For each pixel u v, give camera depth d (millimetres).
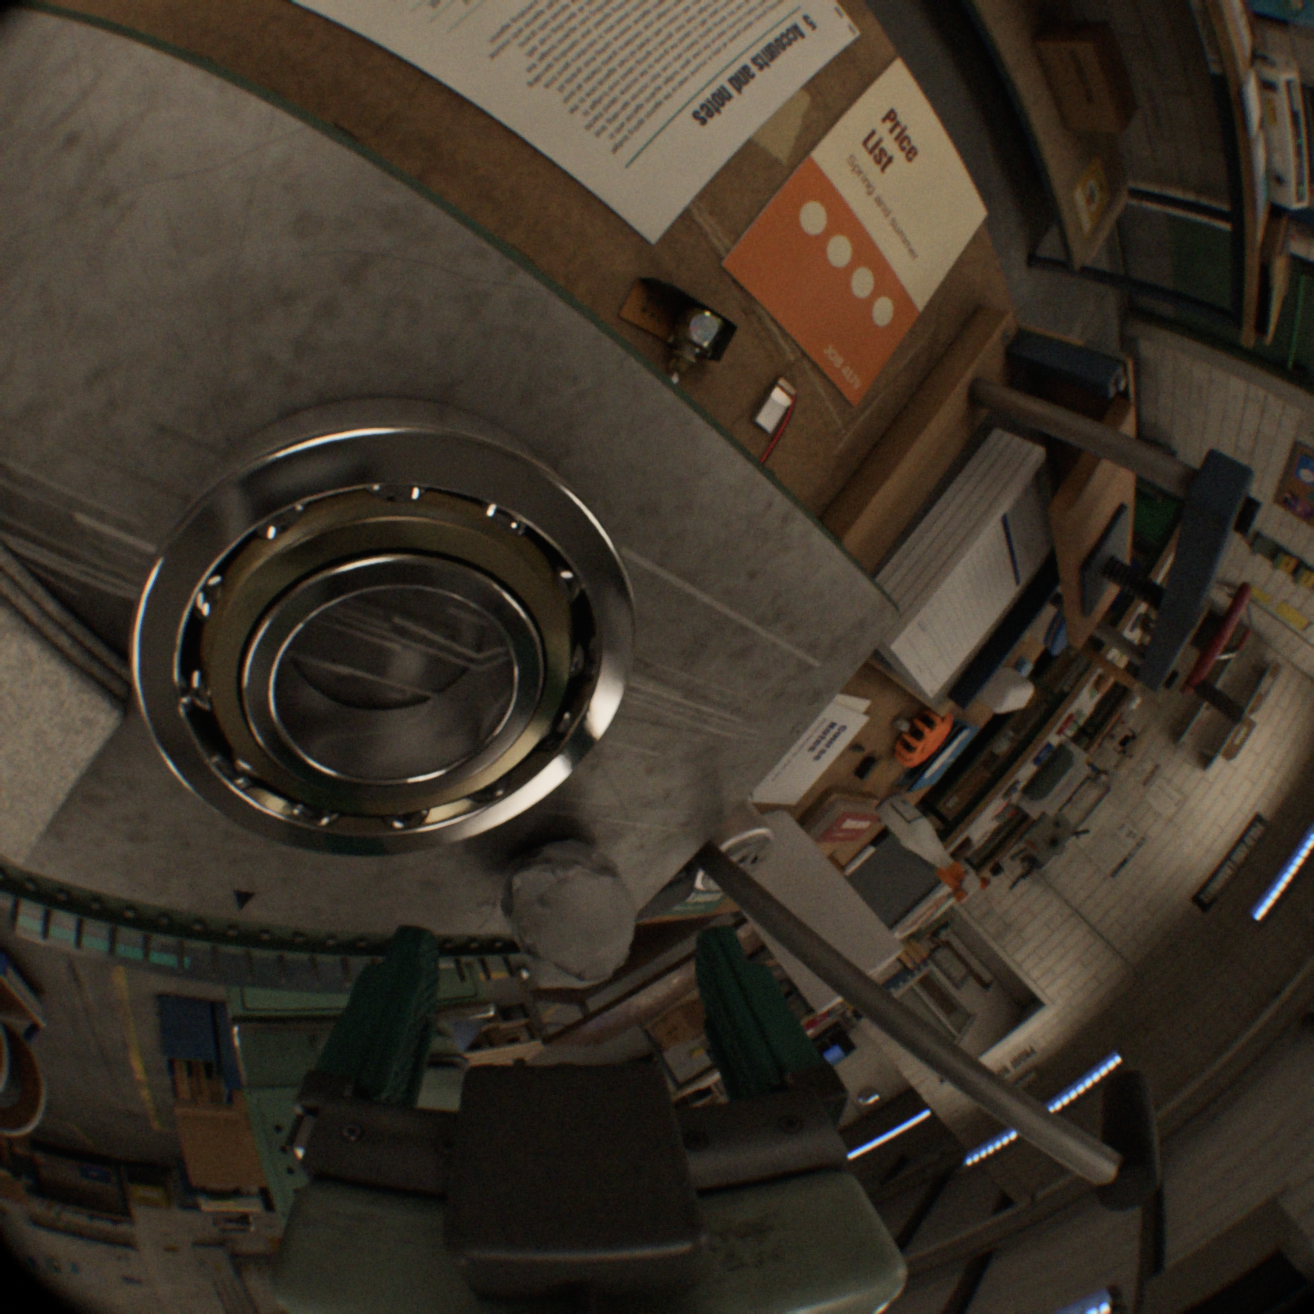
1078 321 1830
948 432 372
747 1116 75
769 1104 78
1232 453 1989
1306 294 953
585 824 205
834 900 548
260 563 75
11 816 61
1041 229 1421
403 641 124
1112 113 758
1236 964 2268
